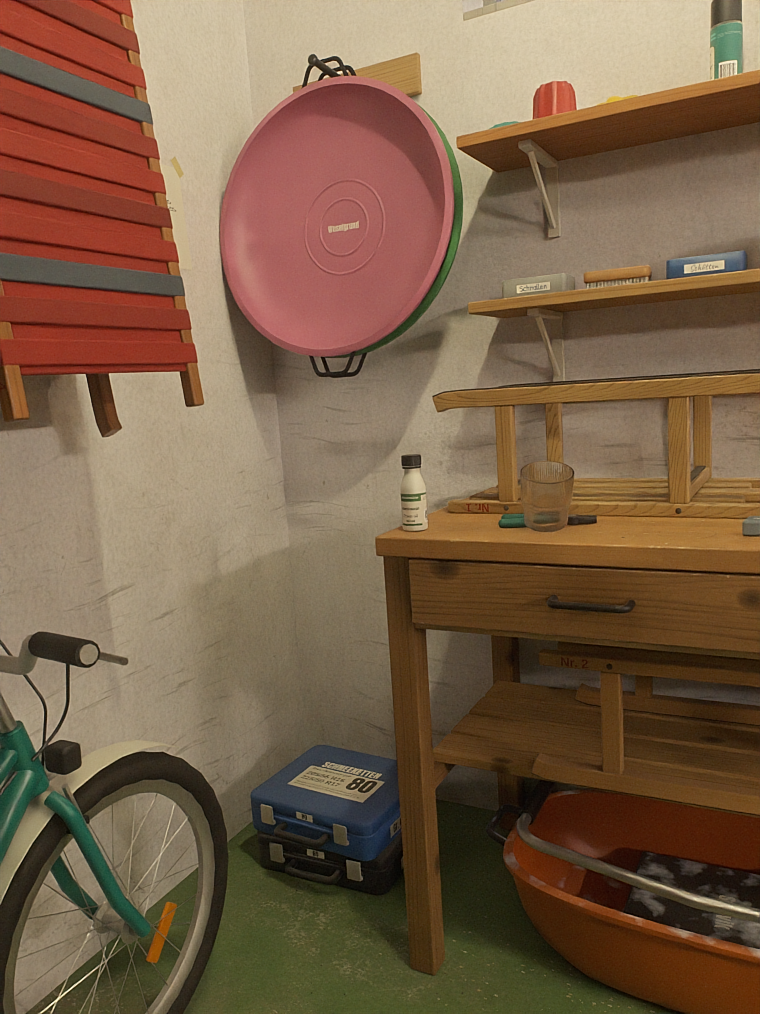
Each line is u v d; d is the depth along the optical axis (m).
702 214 1.519
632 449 1.652
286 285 1.832
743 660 1.229
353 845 1.635
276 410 2.042
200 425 1.784
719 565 1.064
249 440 1.944
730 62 1.367
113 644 1.566
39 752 1.066
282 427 2.048
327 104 1.714
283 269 1.835
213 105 1.807
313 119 1.745
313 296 1.804
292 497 2.070
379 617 2.008
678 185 1.530
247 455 1.938
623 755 1.288
